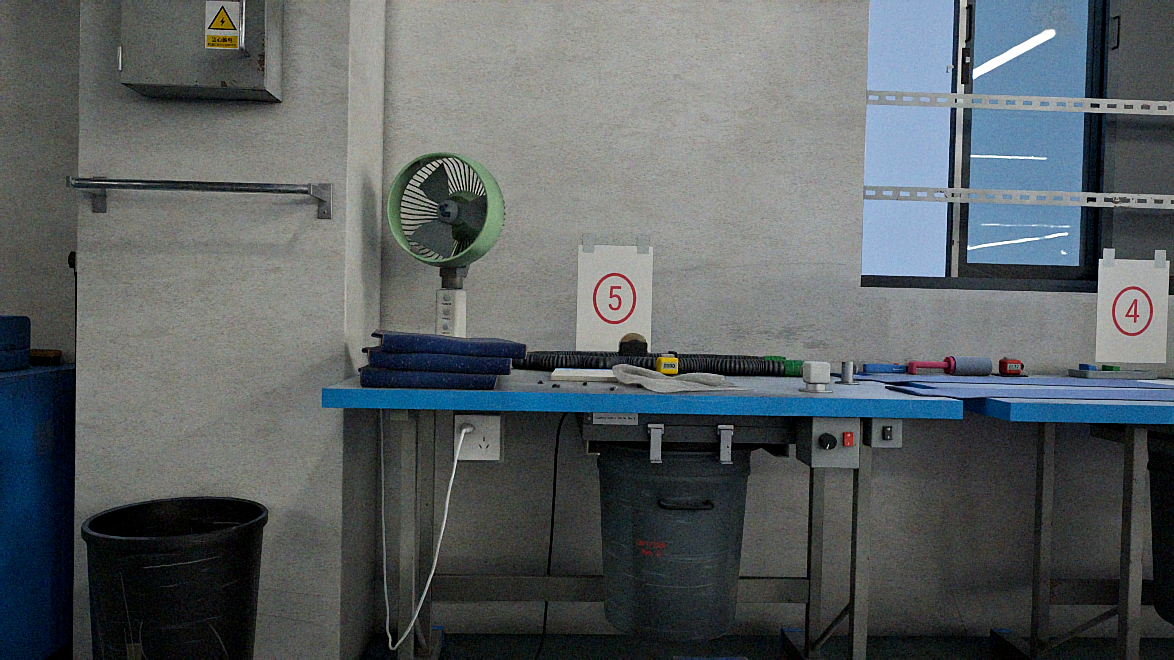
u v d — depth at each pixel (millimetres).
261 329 1867
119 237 1849
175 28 1730
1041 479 2060
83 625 1863
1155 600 1947
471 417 1573
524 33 2276
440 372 1540
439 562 2296
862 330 2336
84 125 1840
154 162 1848
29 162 2224
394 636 2271
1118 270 2364
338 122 1865
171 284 1856
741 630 2338
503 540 2302
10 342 1932
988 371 2218
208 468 1868
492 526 2300
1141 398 1651
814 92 2315
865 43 2319
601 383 1735
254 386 1869
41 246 2230
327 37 1860
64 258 2233
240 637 1637
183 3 1729
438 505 2292
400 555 1697
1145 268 2368
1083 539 2377
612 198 2296
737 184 2311
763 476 2332
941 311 2345
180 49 1731
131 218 1849
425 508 1982
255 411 1870
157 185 1732
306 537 1881
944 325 2346
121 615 1522
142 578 1514
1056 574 2376
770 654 2211
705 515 1691
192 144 1851
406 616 1700
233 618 1613
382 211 2268
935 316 2344
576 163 2290
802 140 2317
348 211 1881
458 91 2271
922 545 2357
